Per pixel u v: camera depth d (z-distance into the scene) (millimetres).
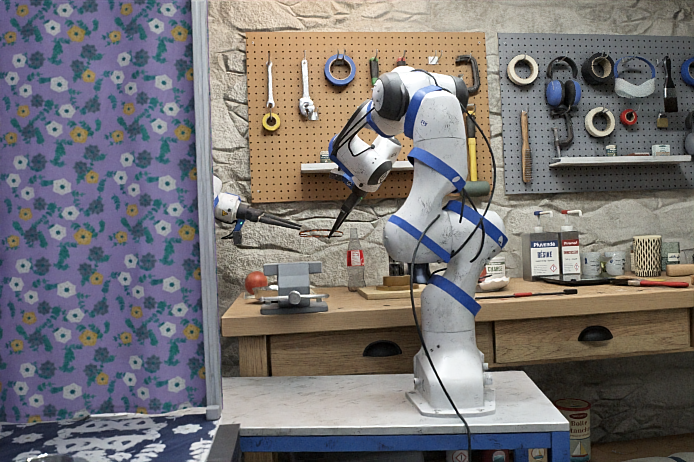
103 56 871
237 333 1392
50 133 846
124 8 869
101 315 871
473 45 2146
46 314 842
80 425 818
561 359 1561
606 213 2228
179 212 885
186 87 886
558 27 2211
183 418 839
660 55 2235
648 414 2245
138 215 863
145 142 862
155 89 867
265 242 2077
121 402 876
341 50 2089
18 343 835
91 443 741
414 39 2120
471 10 2171
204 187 849
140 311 865
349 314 1424
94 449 718
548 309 1484
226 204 1805
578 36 2195
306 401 1183
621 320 1567
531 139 2170
